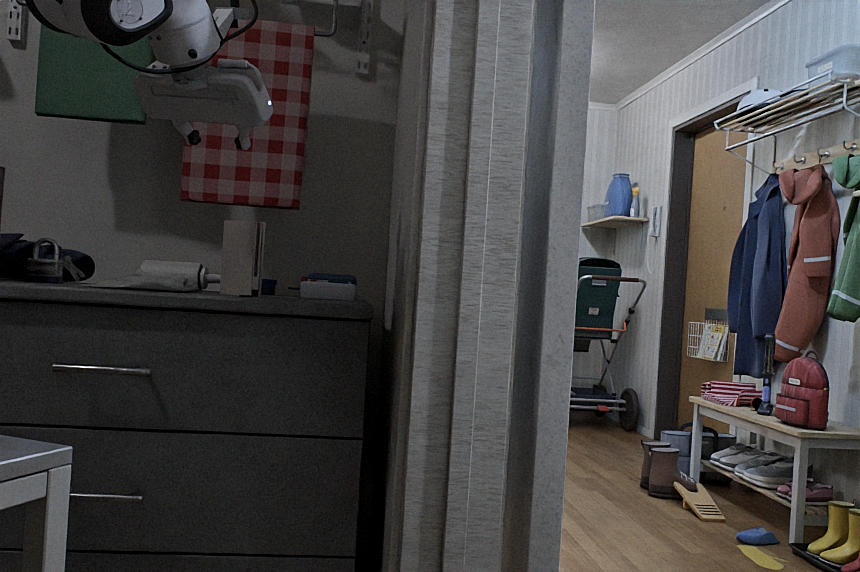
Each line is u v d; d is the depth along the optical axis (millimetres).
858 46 3240
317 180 1616
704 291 4766
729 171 4549
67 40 1398
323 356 1181
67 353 1137
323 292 1391
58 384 1136
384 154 1632
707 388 3664
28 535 669
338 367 1184
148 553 1156
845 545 2701
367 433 1630
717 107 4463
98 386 1142
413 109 1184
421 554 930
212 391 1162
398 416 954
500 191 940
